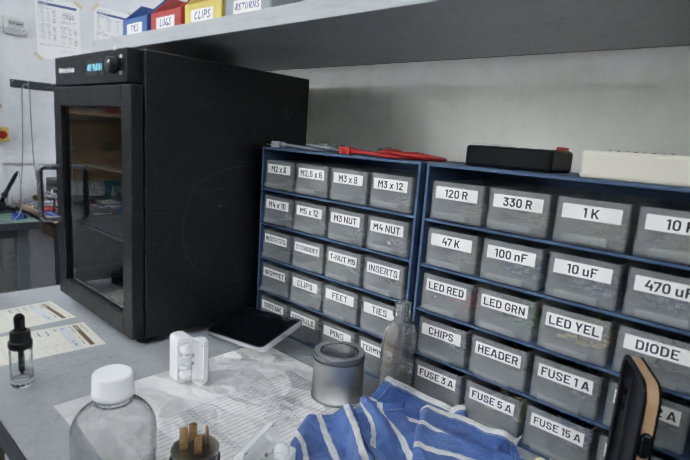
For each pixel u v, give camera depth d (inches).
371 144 37.01
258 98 32.12
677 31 19.66
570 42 22.89
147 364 27.19
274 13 23.70
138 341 29.91
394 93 35.22
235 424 22.17
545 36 22.06
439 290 24.05
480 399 23.07
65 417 21.79
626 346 18.72
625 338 18.71
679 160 17.24
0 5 94.69
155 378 25.71
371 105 36.69
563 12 18.16
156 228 28.58
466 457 20.28
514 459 20.14
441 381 24.43
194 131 29.25
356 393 24.46
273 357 29.10
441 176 24.74
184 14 32.19
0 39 95.60
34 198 101.49
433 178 24.25
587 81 26.71
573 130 27.40
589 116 26.80
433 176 24.22
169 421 22.04
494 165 23.22
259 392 25.06
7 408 22.18
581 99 26.99
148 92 26.89
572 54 27.10
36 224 80.21
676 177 17.34
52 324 31.59
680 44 21.77
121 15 110.64
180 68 27.96
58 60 32.57
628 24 19.15
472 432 22.10
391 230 25.79
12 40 97.00
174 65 27.68
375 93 36.35
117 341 29.79
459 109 31.93
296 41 27.34
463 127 31.85
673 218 17.36
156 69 26.99
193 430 16.72
